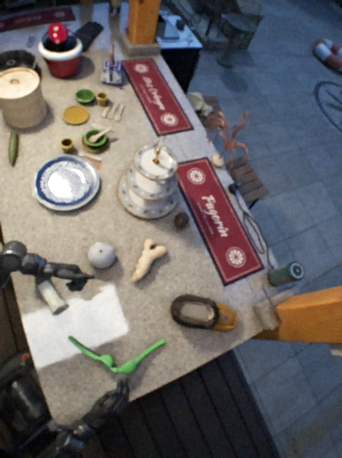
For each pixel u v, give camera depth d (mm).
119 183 1046
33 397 1143
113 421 1454
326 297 713
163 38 1738
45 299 801
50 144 1066
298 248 2282
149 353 842
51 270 672
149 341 858
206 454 1482
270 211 2371
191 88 2804
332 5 6179
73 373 764
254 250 1091
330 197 2646
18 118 1010
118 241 970
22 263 569
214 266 1022
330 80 3744
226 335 925
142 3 1169
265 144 2717
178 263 991
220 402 1637
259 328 964
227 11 3073
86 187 1008
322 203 2580
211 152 1257
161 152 901
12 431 1277
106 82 1264
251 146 2652
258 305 951
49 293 800
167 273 966
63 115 1127
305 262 2241
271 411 1679
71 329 815
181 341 881
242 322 958
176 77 2026
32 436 983
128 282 919
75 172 1029
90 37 1373
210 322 841
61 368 761
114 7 1515
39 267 657
